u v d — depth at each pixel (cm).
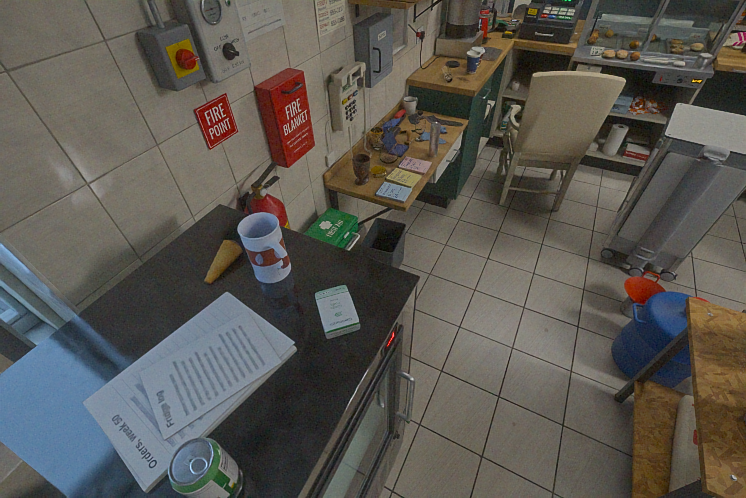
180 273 86.0
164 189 106.6
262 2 116.6
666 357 149.9
